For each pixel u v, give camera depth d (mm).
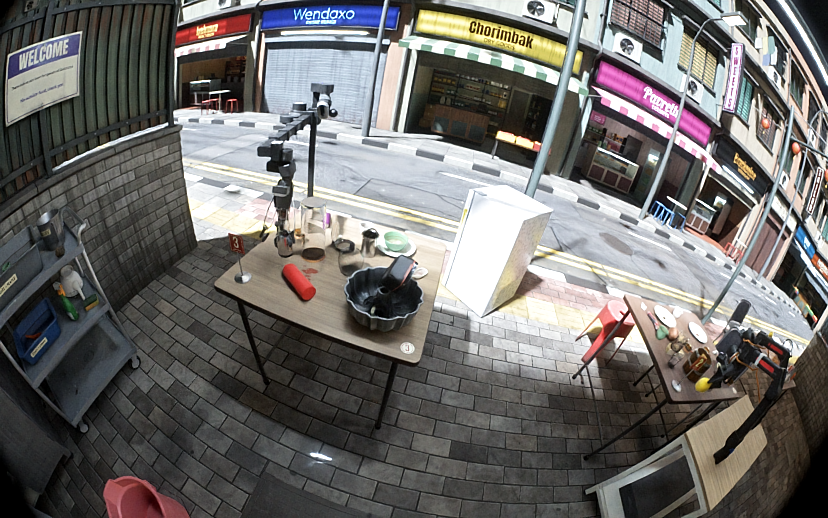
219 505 677
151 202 1508
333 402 1323
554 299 2414
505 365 1714
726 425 497
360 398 1378
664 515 552
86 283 872
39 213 579
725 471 308
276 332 1625
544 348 1880
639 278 3076
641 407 1395
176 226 1822
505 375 1642
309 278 1034
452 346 1803
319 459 1037
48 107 489
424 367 1628
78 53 519
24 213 460
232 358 1379
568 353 1854
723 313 2640
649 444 1116
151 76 1192
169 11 1034
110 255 1199
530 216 1700
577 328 2109
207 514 610
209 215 2584
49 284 682
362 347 821
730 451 334
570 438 1248
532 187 2150
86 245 983
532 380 1620
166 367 1156
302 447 1068
